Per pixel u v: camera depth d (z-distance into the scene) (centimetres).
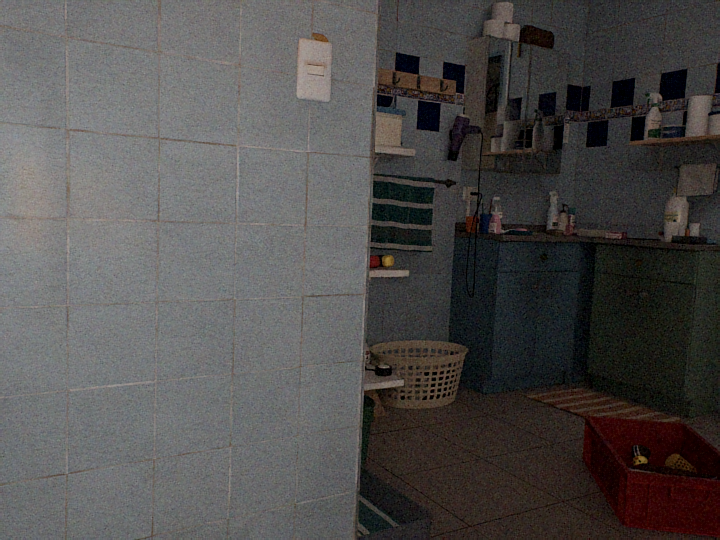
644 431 254.5
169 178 122.0
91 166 115.0
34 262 112.1
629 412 322.2
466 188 358.8
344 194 141.3
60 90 111.4
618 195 378.6
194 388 128.7
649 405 338.3
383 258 166.5
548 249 349.2
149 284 122.1
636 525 204.6
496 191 373.9
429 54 340.6
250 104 128.5
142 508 126.0
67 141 112.8
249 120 128.8
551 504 217.9
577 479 239.2
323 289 141.1
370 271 158.0
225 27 124.5
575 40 392.9
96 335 118.3
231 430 133.7
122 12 115.1
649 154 361.6
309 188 136.9
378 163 331.6
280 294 136.0
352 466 149.8
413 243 339.2
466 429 287.4
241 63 126.8
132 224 119.5
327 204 139.5
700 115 324.1
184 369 127.2
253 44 127.6
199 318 127.7
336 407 145.9
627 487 203.4
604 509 216.1
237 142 128.0
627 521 205.4
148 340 123.1
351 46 138.5
